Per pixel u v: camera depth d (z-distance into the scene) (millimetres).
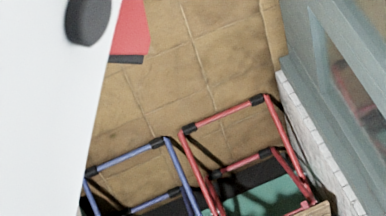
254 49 1955
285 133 2104
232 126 2169
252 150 2306
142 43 117
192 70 1911
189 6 1733
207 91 2001
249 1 1809
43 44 55
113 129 1946
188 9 1739
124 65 1785
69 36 58
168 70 1870
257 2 1824
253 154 2325
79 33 57
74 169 67
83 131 66
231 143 2231
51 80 58
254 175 2348
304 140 2070
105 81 1796
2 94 51
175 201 2321
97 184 2093
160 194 2270
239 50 1932
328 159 1872
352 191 1809
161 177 2205
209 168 2279
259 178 2339
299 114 1965
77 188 68
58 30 56
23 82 53
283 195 2264
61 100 60
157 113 1978
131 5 104
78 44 58
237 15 1829
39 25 53
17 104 53
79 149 67
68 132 63
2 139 52
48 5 53
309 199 1942
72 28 57
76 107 64
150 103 1935
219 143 2204
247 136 2239
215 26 1824
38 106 57
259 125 2223
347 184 1823
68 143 64
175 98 1965
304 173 2098
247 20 1858
